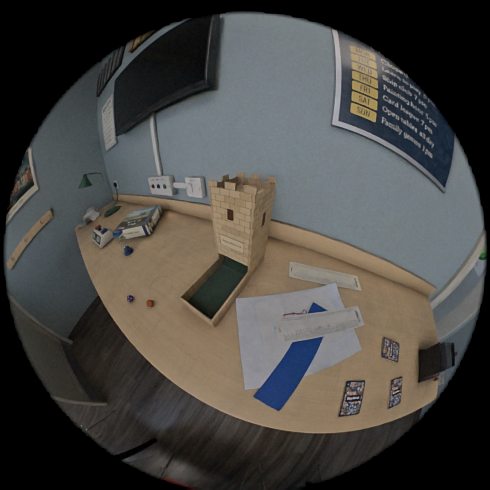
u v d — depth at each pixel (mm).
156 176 540
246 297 329
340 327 259
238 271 374
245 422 487
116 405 318
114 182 784
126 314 258
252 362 218
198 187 481
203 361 214
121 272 353
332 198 341
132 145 474
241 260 321
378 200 266
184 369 196
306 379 185
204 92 238
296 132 265
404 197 206
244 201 217
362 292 330
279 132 282
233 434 400
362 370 169
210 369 203
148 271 368
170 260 407
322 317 283
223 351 233
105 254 408
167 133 384
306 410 133
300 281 367
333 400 137
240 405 152
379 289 331
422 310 223
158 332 244
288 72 137
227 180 267
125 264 380
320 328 264
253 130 303
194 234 509
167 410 474
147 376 647
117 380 513
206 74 153
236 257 324
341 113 166
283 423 118
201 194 500
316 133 244
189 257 420
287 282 364
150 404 469
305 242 457
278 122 262
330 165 285
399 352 161
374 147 185
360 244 378
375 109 105
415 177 148
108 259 389
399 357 150
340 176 290
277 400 158
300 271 393
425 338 139
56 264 459
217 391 171
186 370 195
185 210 613
